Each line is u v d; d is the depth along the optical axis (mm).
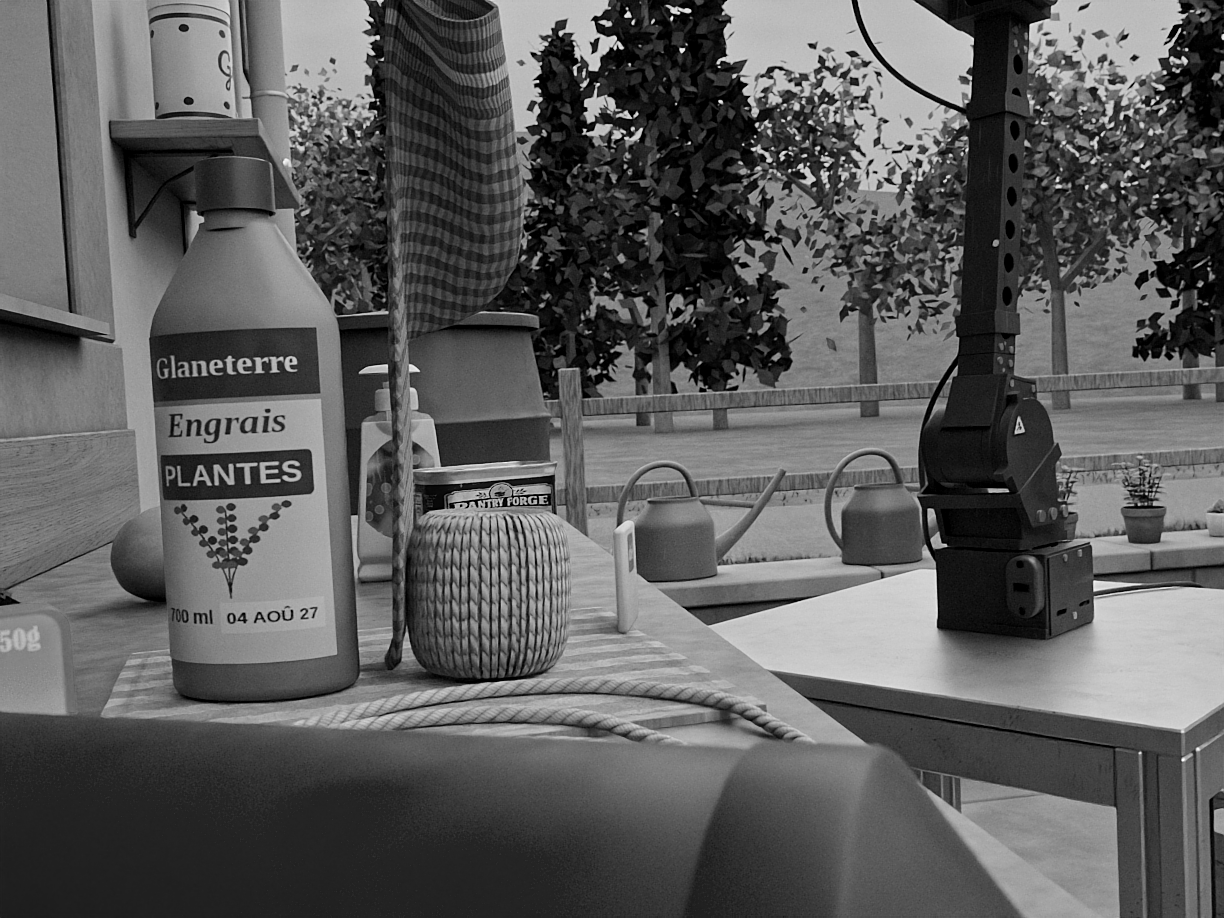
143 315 1629
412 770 161
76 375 1240
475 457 2264
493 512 552
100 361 1340
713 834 137
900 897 132
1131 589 1124
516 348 2378
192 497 521
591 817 145
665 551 3047
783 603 3043
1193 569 3239
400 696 499
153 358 531
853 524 3172
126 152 1566
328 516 528
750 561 6732
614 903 134
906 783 151
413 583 544
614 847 140
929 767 803
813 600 1165
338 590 532
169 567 534
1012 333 973
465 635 528
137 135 1499
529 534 536
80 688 594
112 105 1521
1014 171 993
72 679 347
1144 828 707
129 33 1645
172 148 1564
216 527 519
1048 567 939
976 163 985
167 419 526
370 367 913
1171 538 3388
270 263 523
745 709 466
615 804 146
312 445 523
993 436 935
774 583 3018
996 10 974
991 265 967
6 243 1256
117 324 1480
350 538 542
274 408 516
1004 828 2678
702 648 615
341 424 536
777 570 3155
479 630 530
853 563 3178
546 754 162
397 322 568
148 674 596
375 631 681
